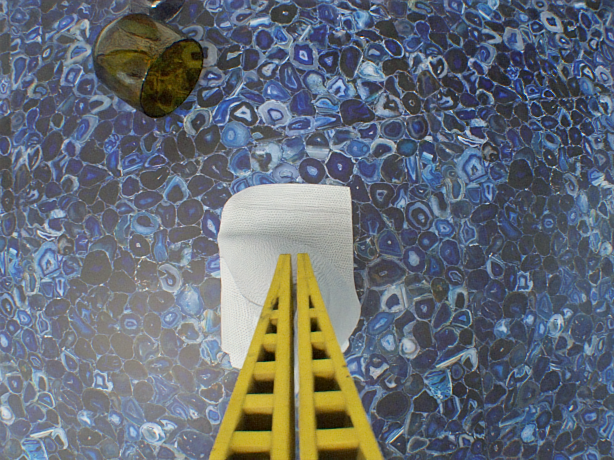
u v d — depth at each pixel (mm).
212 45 336
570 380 331
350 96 339
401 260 330
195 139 328
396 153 337
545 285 337
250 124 332
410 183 336
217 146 328
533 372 330
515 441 323
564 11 367
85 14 331
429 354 325
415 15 351
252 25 339
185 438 306
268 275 179
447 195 337
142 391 308
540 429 325
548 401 328
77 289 311
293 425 82
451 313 329
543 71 357
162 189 323
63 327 307
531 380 329
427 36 349
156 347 312
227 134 330
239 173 328
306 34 342
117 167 322
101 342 309
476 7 357
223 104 332
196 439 307
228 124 330
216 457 60
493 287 333
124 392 306
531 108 351
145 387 308
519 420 325
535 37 360
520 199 342
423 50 348
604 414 331
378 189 334
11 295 305
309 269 119
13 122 318
